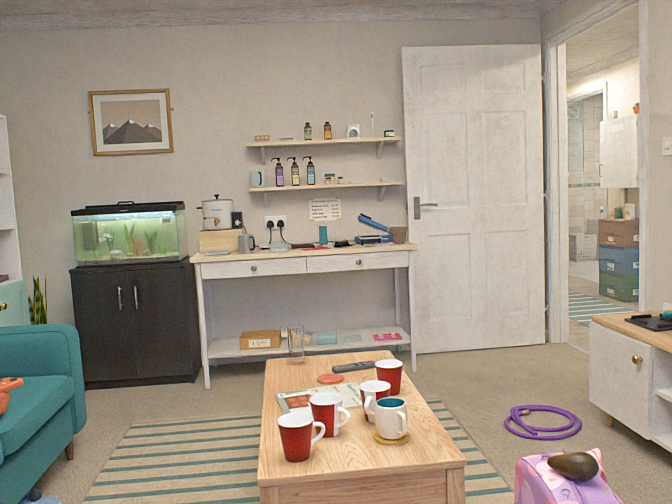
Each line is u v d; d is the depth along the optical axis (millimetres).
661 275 2678
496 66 3590
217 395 3141
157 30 3503
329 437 1503
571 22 3314
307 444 1375
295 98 3626
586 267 7046
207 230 3418
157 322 3292
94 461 2397
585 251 7536
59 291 3596
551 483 1275
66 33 3451
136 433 2666
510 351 3688
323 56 3618
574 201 7822
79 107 3501
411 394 1791
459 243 3672
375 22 3630
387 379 1772
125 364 3297
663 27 2553
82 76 3485
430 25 3666
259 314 3737
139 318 3279
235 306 3717
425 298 3683
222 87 3575
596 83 5705
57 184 3532
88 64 3481
